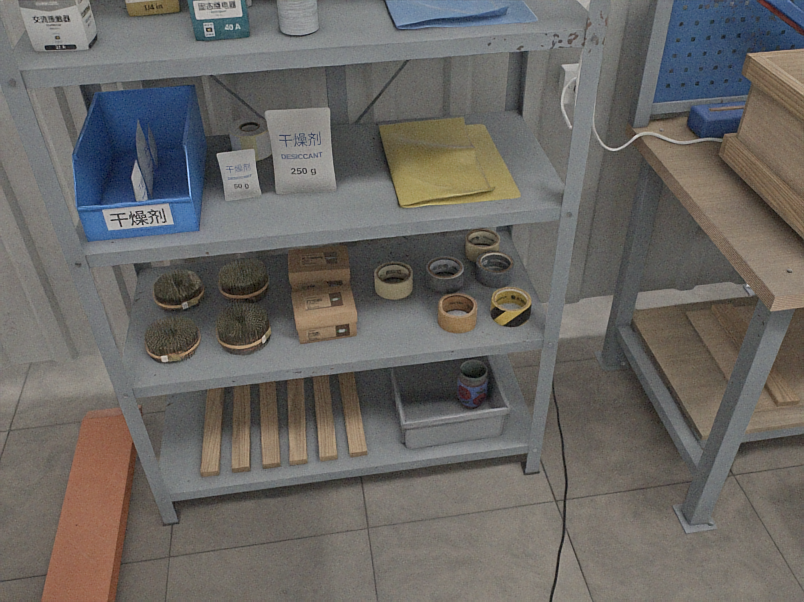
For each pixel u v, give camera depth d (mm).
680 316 2279
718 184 1695
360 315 1826
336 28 1313
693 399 2019
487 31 1291
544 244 2320
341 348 1738
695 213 1645
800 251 1496
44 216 1998
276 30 1310
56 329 2212
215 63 1234
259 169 1658
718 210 1614
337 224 1487
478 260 1911
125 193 1581
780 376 2042
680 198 1704
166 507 1919
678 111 1904
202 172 1615
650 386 2085
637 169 2199
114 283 2143
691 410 1989
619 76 2002
